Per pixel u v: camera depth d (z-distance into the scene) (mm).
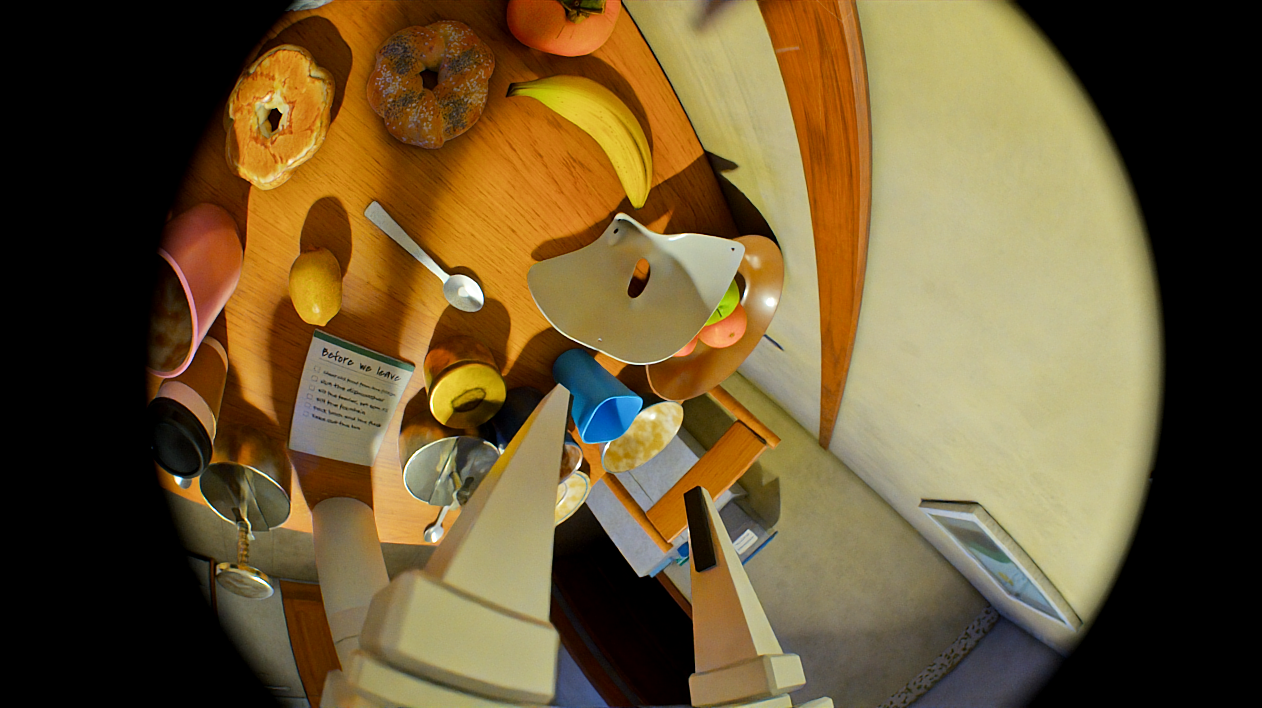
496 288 281
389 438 284
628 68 219
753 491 1683
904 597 1101
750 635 67
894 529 1271
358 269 187
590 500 1688
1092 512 119
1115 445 81
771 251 397
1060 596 204
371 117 131
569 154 246
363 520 273
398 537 363
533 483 56
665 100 259
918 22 67
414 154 170
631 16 188
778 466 1672
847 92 131
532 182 243
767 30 129
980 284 170
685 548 1435
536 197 254
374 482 294
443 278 237
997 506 346
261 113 61
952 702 548
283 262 137
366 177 155
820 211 253
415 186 185
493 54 155
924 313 258
